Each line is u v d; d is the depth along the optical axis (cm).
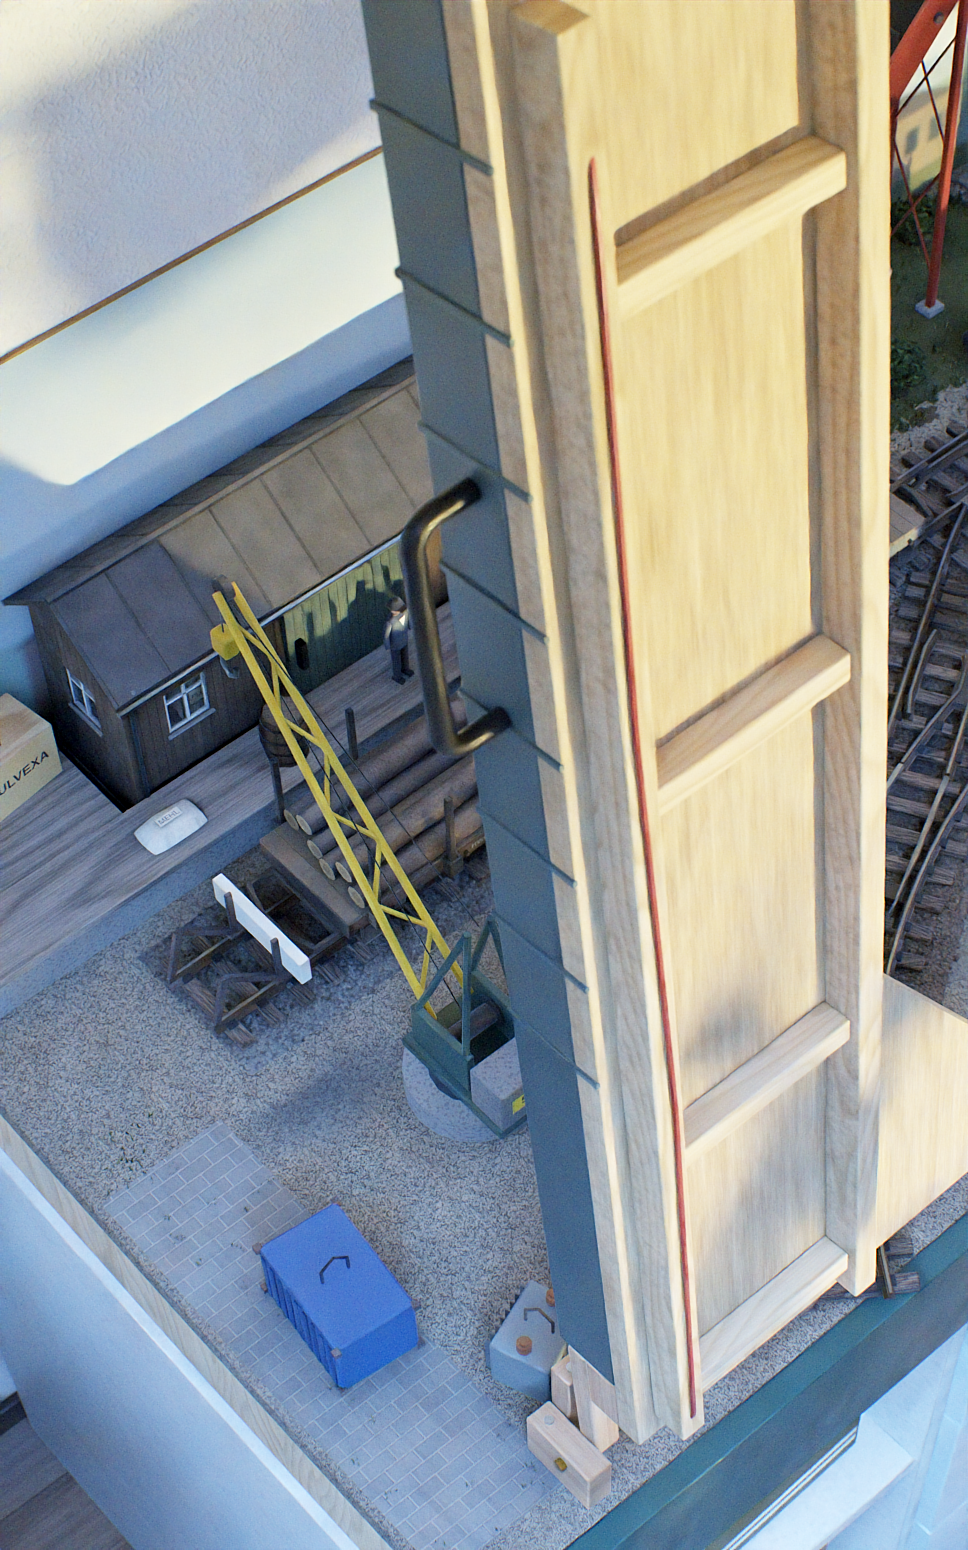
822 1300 159.7
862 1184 139.3
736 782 114.1
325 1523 165.7
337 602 181.4
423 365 95.6
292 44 165.1
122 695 170.8
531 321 89.7
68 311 166.3
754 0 88.4
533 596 98.8
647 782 104.9
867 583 108.0
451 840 172.7
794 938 125.0
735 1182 134.6
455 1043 163.3
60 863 177.2
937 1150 149.8
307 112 169.8
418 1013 164.8
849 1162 138.2
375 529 178.9
